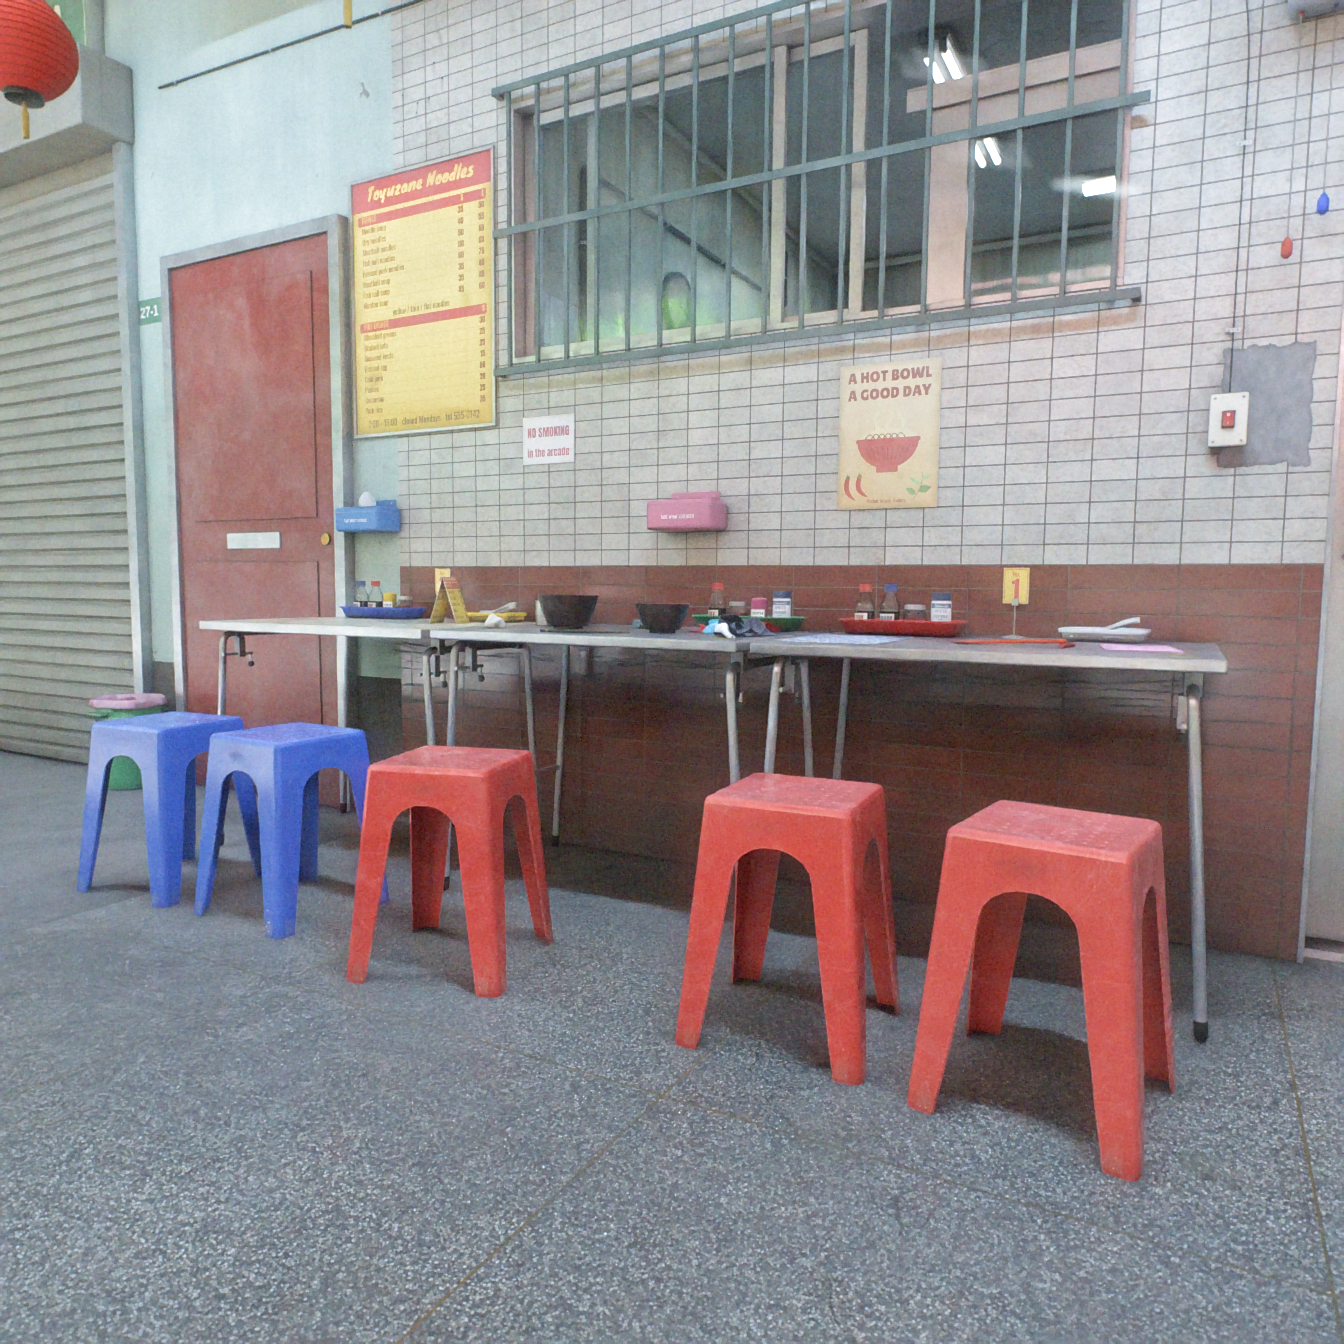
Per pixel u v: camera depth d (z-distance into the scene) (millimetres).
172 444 3902
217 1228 1257
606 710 3047
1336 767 2269
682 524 2738
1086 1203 1324
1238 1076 1675
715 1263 1200
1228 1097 1605
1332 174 2056
